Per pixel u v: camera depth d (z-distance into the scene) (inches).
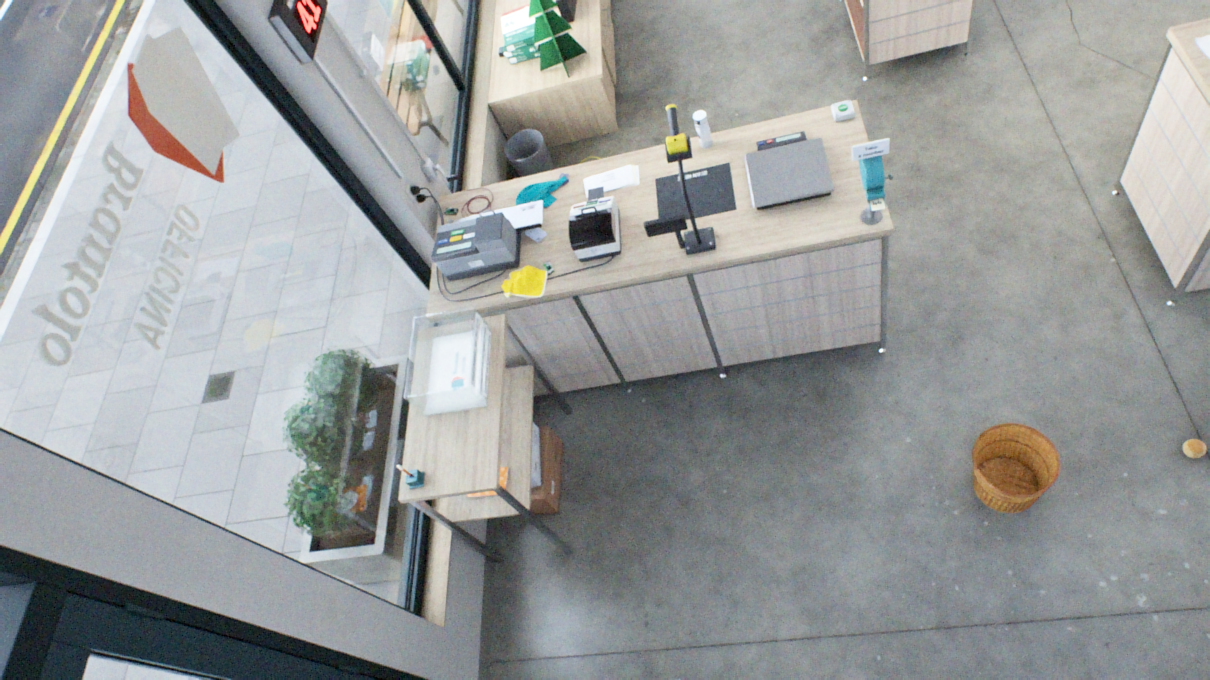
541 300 127.08
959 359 139.21
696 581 132.84
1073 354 133.80
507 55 188.90
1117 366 130.67
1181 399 125.18
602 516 143.78
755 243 119.09
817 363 146.83
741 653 125.01
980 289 144.85
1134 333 132.62
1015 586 118.60
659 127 190.95
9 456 60.68
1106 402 128.27
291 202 218.18
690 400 150.63
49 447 196.20
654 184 131.28
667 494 142.28
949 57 175.45
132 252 228.01
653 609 132.55
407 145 140.14
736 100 187.99
